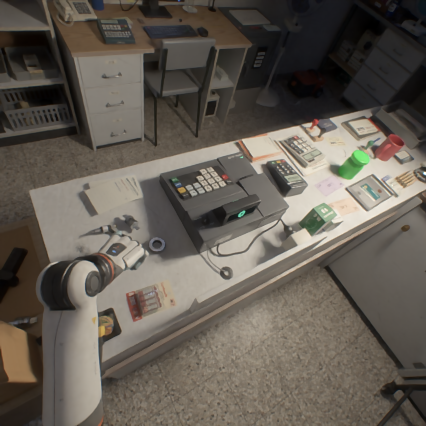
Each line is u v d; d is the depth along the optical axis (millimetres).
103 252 494
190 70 2295
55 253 721
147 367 1417
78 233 764
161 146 2275
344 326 1789
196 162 1011
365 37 3198
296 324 1722
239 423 1379
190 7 2041
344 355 1687
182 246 816
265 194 896
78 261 382
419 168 1268
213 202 827
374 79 2916
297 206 1009
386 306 1635
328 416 1487
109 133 2019
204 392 1416
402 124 1442
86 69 1570
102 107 1817
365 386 1616
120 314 678
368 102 3047
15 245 824
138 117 2032
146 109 2477
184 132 2429
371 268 1638
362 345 1748
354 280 1781
